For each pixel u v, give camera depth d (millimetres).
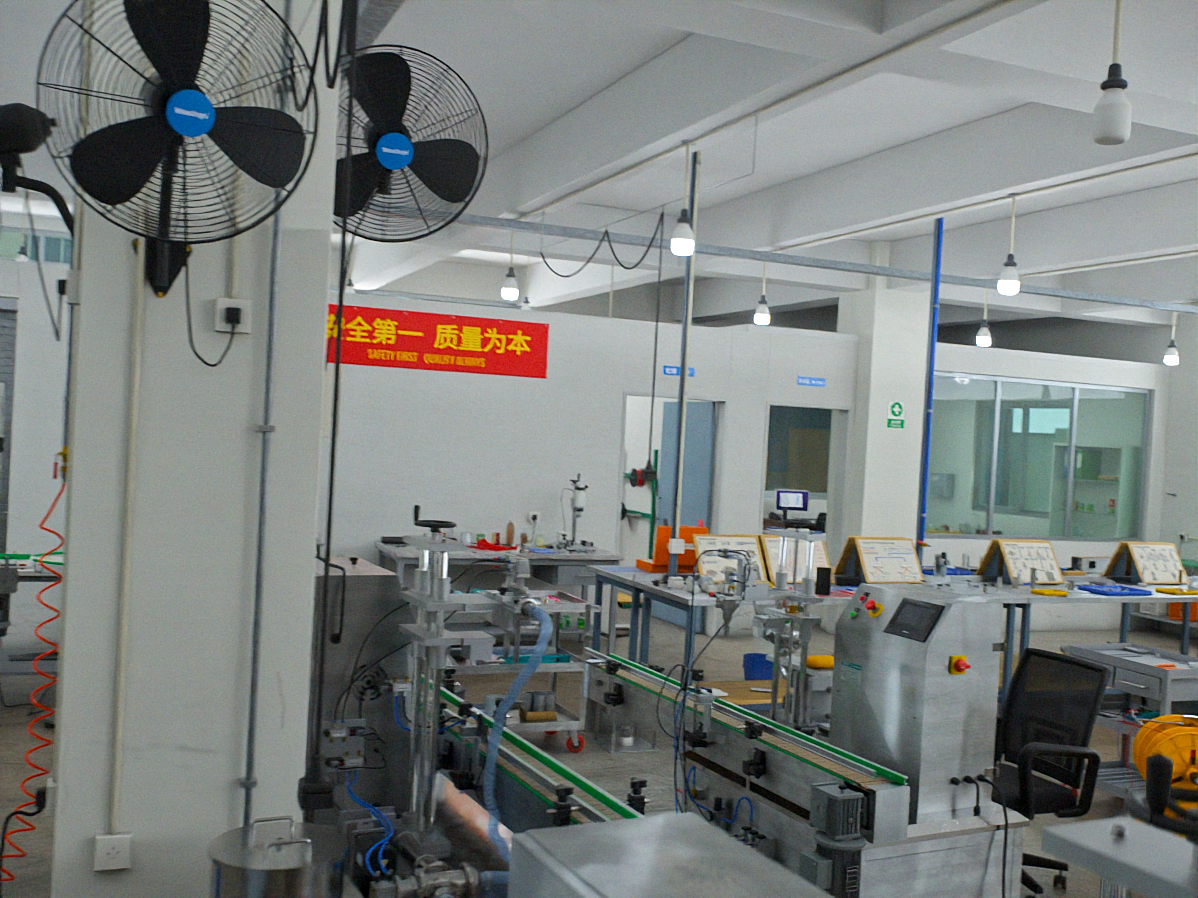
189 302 3099
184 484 3111
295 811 3255
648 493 12154
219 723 3169
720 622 10422
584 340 9826
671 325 10128
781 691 7261
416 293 13515
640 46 5686
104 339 3024
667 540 7682
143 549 3079
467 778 3472
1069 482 11964
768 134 7190
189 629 3130
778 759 4035
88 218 2999
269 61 3153
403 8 5342
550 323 9705
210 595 3147
